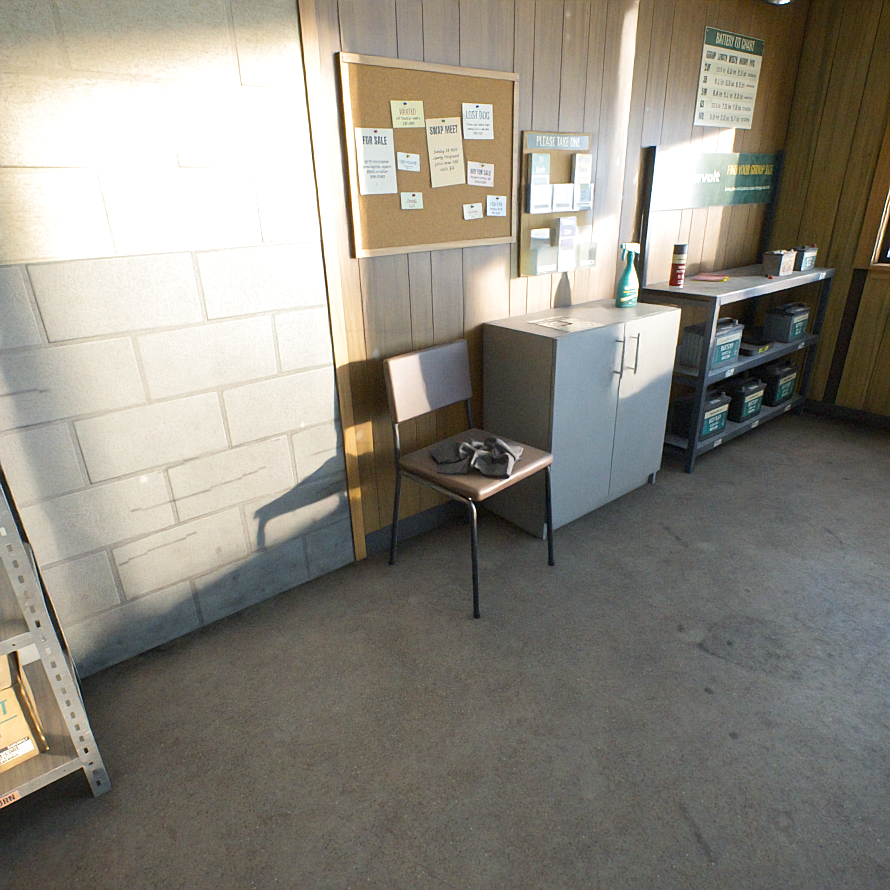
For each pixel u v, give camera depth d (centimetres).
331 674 181.2
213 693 175.5
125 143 148.5
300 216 181.4
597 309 259.0
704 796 141.6
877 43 300.3
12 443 152.8
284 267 183.2
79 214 147.0
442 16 190.5
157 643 194.5
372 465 227.6
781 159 339.6
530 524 250.7
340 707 169.4
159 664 187.2
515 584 219.8
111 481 170.7
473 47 200.7
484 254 230.6
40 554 164.6
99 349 158.6
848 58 311.0
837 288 343.1
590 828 135.3
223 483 192.0
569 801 141.4
